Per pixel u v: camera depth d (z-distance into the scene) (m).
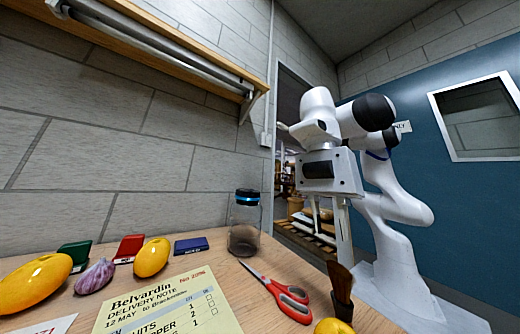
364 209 0.591
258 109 0.897
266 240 0.520
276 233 2.227
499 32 0.955
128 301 0.241
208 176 0.622
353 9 1.366
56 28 0.438
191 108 0.640
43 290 0.218
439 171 0.913
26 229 0.338
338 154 0.237
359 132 0.312
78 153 0.412
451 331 0.383
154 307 0.235
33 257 0.322
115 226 0.425
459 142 0.991
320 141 0.272
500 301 0.674
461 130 0.995
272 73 1.069
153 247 0.307
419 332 0.372
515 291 0.652
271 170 0.853
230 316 0.233
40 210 0.355
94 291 0.254
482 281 0.720
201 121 0.655
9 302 0.196
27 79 0.385
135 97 0.523
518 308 0.639
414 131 1.052
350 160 0.224
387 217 0.535
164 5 0.666
